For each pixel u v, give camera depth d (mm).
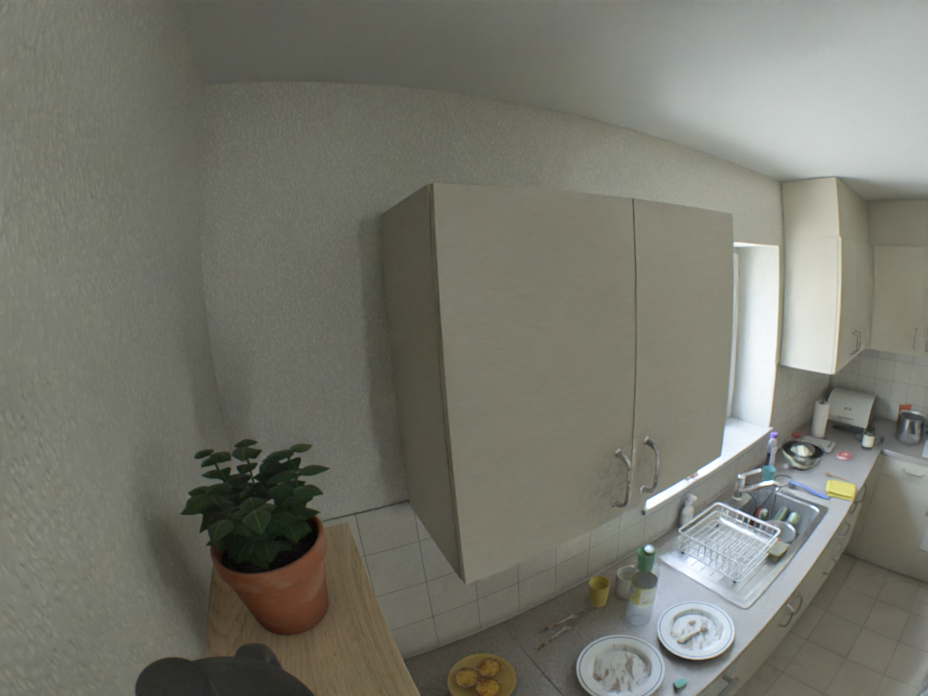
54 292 170
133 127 297
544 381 698
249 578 272
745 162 1502
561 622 1123
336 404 854
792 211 1757
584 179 1120
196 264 637
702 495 1661
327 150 779
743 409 2105
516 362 665
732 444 1843
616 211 740
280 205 748
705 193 1427
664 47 656
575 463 760
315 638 309
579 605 1200
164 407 389
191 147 574
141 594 203
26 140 112
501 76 819
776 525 1522
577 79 837
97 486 194
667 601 1152
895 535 1617
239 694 97
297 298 790
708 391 973
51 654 67
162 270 433
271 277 758
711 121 1057
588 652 964
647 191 1256
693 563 1320
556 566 1240
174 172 479
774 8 445
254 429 767
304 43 577
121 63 229
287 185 749
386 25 570
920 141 787
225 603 332
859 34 421
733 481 1816
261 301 753
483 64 756
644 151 1234
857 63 521
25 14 64
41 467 128
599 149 1137
